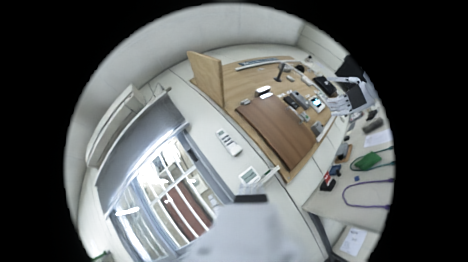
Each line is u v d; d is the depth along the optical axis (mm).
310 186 441
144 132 466
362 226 84
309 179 447
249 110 453
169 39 322
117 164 439
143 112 468
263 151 447
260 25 414
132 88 357
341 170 323
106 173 432
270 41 732
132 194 456
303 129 437
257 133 487
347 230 311
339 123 511
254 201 175
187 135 497
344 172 294
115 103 339
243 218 79
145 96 574
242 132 489
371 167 138
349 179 239
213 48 665
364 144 216
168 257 395
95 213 402
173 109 479
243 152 473
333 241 366
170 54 491
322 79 502
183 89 556
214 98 471
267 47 731
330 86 490
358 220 107
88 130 334
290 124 440
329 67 706
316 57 752
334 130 497
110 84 285
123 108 356
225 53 660
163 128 467
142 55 310
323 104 475
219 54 660
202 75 359
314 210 320
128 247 386
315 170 453
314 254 364
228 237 59
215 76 298
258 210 88
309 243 384
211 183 490
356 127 346
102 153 396
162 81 597
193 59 282
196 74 392
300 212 423
